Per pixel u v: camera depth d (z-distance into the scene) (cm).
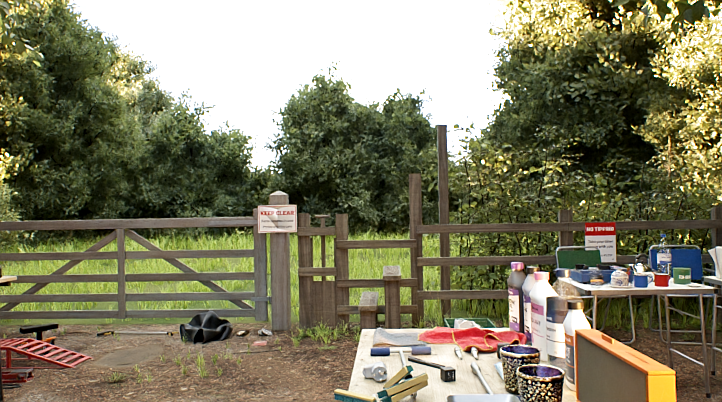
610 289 343.9
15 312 589.2
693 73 1282.3
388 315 531.5
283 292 568.0
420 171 2037.3
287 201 577.4
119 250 582.1
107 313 584.4
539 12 1912.4
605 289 344.3
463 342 162.6
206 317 537.5
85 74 1927.3
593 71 1698.8
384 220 2047.1
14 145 1674.0
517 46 1992.6
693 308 621.0
